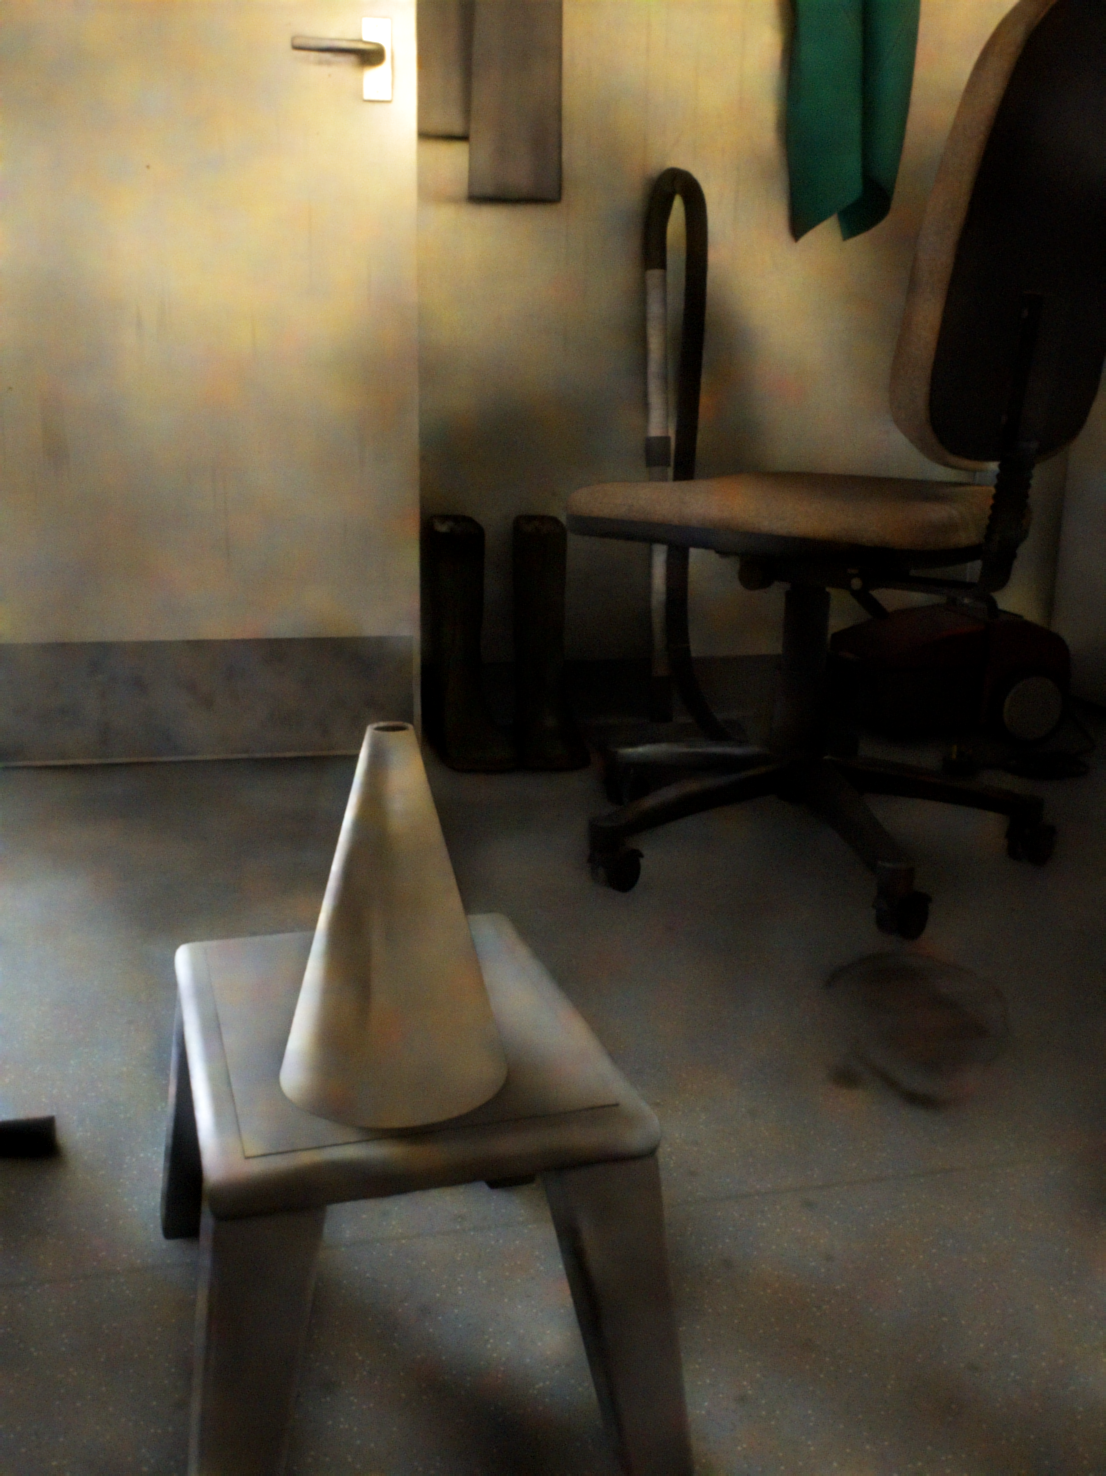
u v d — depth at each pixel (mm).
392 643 2245
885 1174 1116
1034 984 1472
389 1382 878
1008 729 2396
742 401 2482
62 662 2153
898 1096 1238
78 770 2192
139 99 1988
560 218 2335
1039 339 1500
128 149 2000
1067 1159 1142
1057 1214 1066
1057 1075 1280
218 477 2133
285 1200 705
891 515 1502
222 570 2167
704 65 2329
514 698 2515
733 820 1999
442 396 2361
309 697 2240
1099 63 1467
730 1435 838
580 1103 772
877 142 2296
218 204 2041
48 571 2118
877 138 2295
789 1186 1097
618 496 1661
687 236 2145
